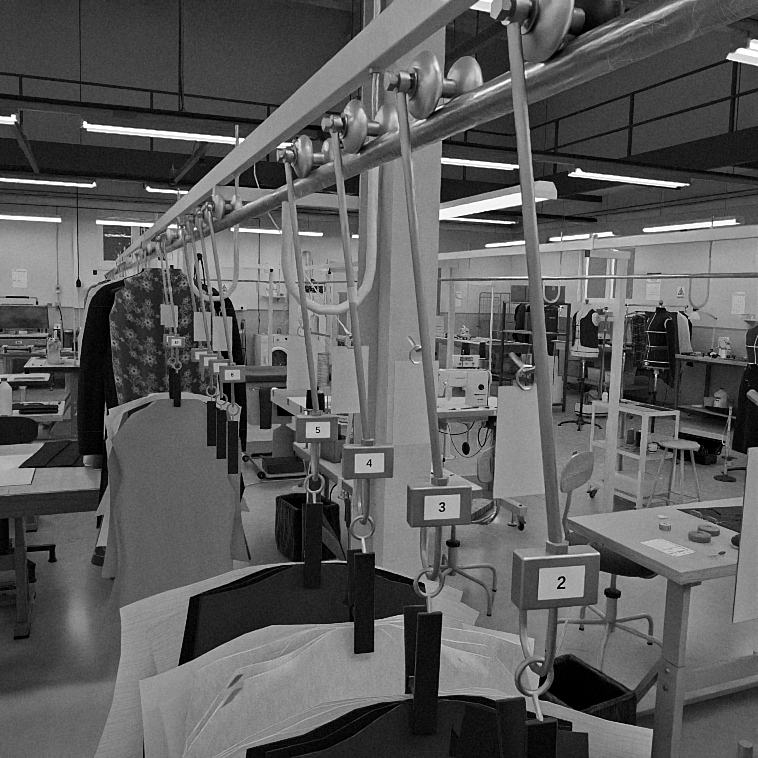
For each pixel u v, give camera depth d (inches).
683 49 406.18
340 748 23.02
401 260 85.88
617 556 117.37
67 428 319.71
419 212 86.08
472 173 555.24
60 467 129.42
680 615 91.21
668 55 416.84
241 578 36.17
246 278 498.46
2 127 432.44
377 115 28.30
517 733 19.98
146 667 36.70
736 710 111.19
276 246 503.92
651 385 431.44
